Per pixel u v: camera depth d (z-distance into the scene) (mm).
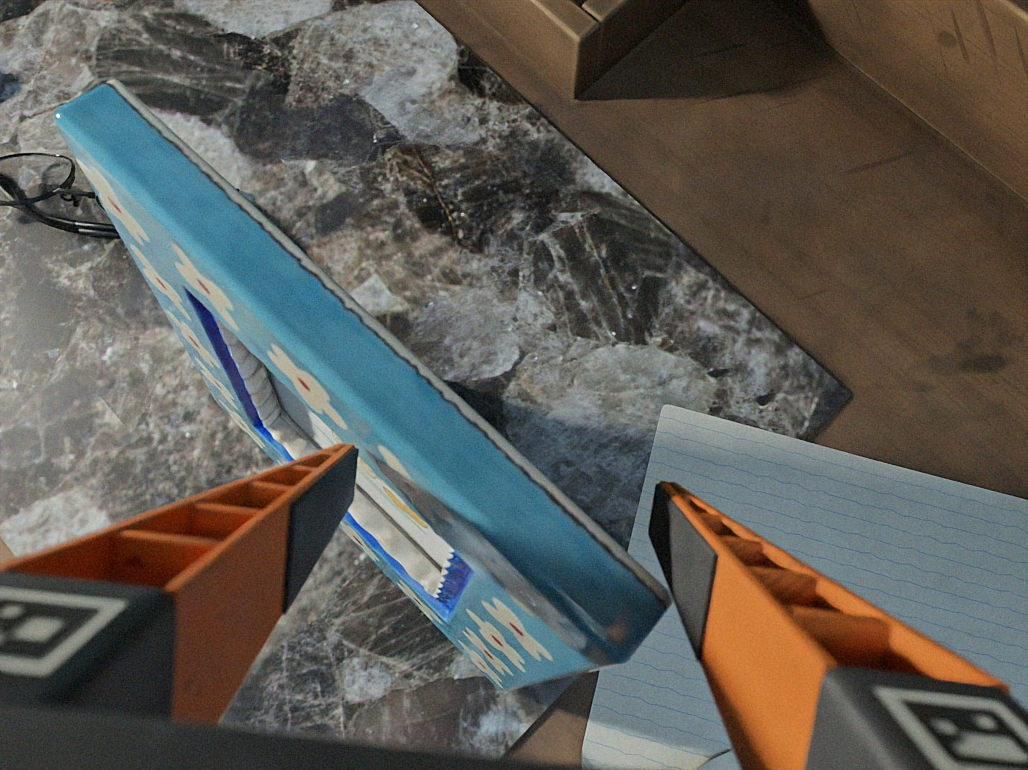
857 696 78
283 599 126
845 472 325
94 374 344
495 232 357
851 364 339
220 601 96
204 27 389
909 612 311
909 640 96
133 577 99
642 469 327
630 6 343
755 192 361
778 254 353
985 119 341
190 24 390
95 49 387
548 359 341
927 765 67
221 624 97
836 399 333
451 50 383
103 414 339
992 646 307
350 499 170
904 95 366
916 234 354
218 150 371
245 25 389
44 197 333
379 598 316
